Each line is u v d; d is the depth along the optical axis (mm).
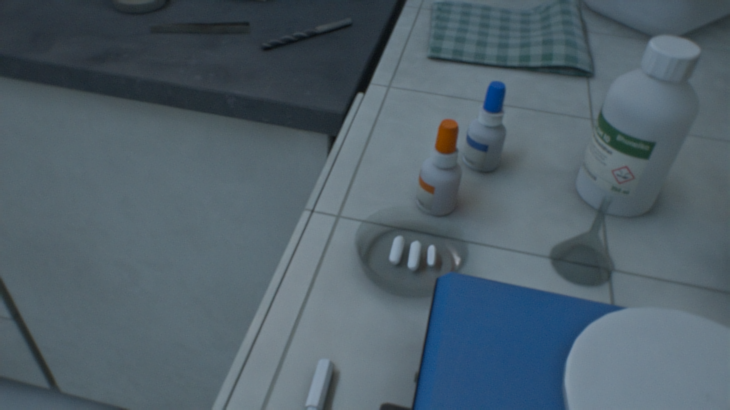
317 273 410
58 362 1086
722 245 449
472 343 305
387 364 358
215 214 729
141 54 631
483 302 326
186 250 788
